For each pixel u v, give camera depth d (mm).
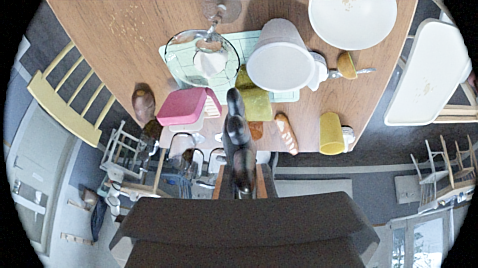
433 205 1540
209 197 2741
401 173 2491
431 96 434
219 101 574
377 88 452
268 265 55
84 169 2581
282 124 602
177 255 58
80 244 2203
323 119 564
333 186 2544
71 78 1595
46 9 860
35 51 1209
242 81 442
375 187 2493
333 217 69
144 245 61
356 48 305
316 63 379
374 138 2020
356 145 2190
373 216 2297
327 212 72
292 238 63
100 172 2942
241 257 59
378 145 2139
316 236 63
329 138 519
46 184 1854
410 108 501
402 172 2494
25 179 1496
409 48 1006
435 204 1513
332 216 70
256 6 327
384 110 1601
